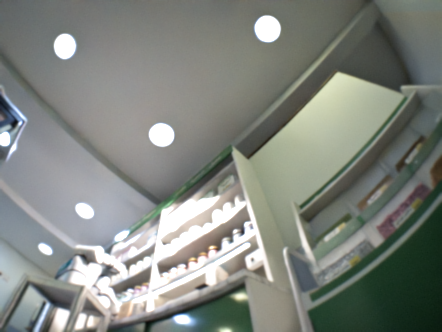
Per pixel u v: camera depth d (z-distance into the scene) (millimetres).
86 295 867
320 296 482
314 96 2246
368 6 2332
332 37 2608
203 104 2850
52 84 2800
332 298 435
